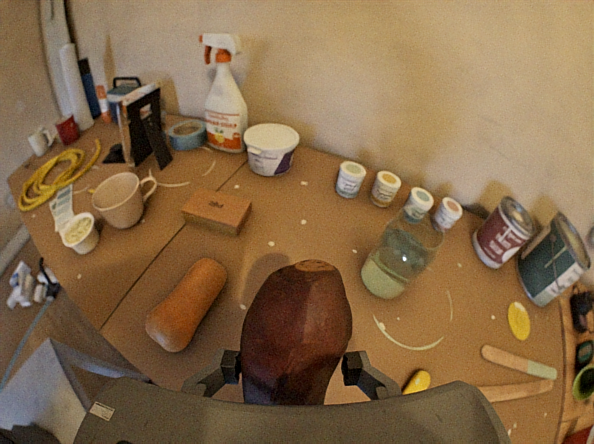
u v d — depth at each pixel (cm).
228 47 35.5
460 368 23.7
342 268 34.7
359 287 32.7
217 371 11.7
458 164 43.5
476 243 38.5
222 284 28.8
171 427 6.7
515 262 37.2
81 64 50.0
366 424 7.2
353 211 43.0
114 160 48.5
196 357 24.4
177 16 43.3
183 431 6.6
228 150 52.0
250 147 42.6
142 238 35.1
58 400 22.3
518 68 22.5
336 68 42.2
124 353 22.8
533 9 11.2
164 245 34.7
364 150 53.0
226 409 8.2
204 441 6.3
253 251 35.6
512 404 17.3
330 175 49.7
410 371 24.3
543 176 31.7
